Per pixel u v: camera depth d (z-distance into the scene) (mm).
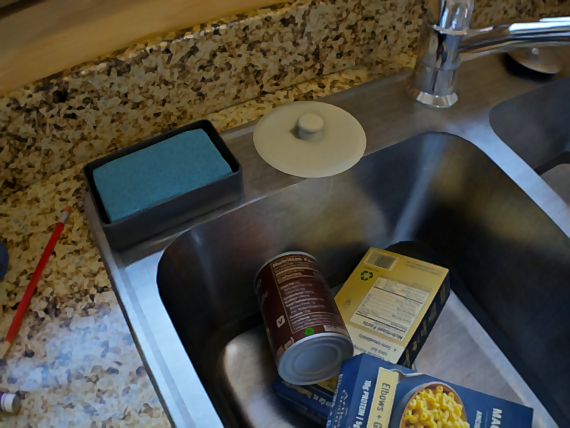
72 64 412
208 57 459
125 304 367
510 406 429
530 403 502
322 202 490
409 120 508
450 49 468
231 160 428
